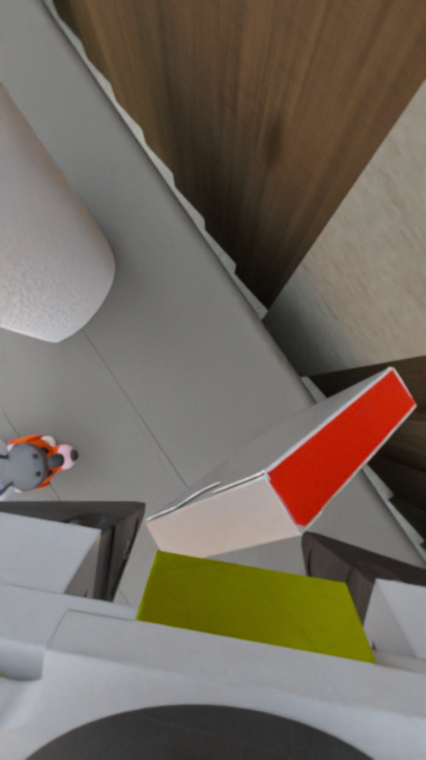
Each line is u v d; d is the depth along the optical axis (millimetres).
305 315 427
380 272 250
